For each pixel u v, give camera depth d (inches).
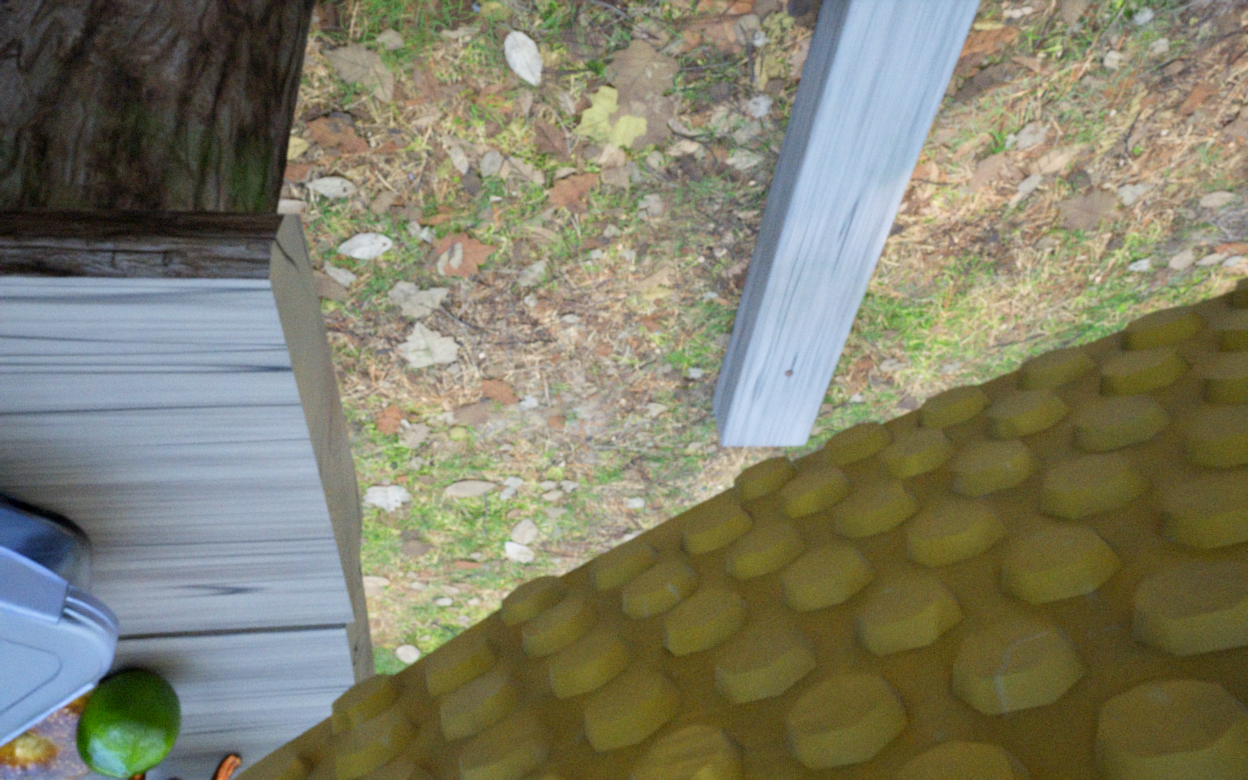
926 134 50.22
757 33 49.11
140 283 16.25
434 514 75.03
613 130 52.22
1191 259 63.41
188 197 28.36
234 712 26.94
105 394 17.97
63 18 29.02
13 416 18.14
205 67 31.60
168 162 28.10
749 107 52.10
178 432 18.87
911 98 48.55
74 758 25.18
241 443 19.27
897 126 49.62
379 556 78.13
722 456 73.42
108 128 27.50
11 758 25.31
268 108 34.68
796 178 51.78
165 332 17.05
